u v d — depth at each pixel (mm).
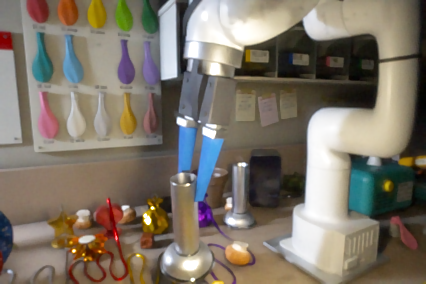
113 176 793
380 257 552
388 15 393
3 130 685
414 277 505
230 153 945
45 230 682
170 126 867
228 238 645
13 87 682
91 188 773
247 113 975
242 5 298
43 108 707
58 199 741
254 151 858
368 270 518
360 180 721
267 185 812
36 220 726
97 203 785
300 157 1079
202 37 344
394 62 401
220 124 376
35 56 689
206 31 341
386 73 410
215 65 355
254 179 816
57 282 490
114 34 757
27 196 710
